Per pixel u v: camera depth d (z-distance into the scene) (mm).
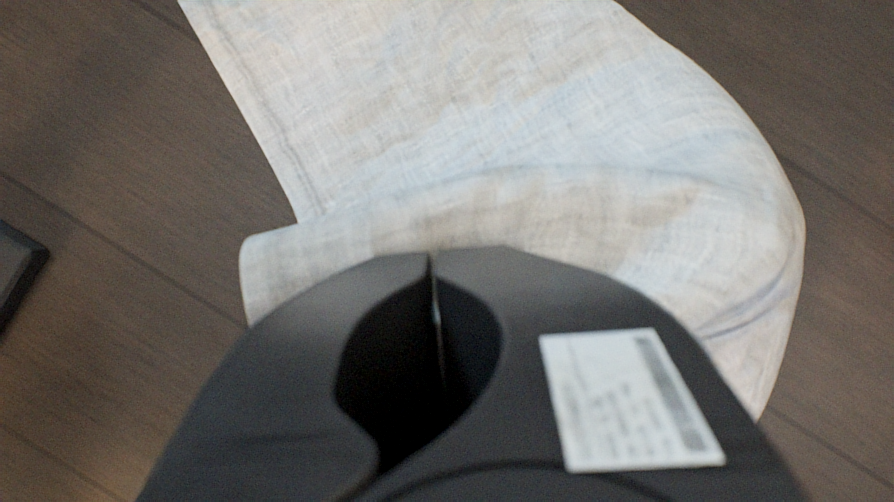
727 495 56
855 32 229
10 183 230
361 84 228
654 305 88
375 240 148
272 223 231
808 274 232
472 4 222
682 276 147
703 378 71
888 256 232
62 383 232
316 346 86
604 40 213
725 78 229
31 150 229
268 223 231
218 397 77
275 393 76
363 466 63
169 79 229
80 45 228
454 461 63
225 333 232
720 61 229
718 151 174
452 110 227
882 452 234
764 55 229
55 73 229
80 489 234
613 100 205
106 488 234
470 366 109
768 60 229
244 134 230
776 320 183
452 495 59
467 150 221
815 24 229
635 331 81
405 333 110
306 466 64
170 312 232
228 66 227
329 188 229
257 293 143
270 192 230
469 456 63
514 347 81
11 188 230
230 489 62
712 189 150
